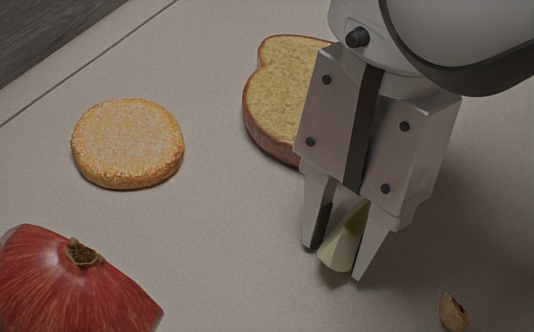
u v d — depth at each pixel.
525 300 0.941
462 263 0.956
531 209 0.989
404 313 0.928
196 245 0.951
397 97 0.843
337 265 0.923
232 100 1.035
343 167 0.890
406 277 0.946
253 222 0.966
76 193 0.973
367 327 0.920
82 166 0.973
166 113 1.004
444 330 0.922
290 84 1.017
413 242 0.964
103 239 0.949
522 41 0.658
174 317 0.914
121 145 0.982
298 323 0.918
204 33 1.077
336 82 0.872
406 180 0.863
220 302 0.924
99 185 0.978
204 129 1.016
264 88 1.012
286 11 1.097
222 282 0.934
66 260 0.824
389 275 0.946
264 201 0.978
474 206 0.987
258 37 1.077
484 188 0.998
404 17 0.683
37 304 0.820
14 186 0.974
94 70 1.048
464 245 0.966
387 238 0.908
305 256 0.951
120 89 1.036
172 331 0.908
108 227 0.956
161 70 1.050
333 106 0.880
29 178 0.979
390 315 0.927
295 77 1.021
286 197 0.981
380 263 0.952
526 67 0.666
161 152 0.981
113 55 1.059
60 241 0.831
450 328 0.912
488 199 0.992
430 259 0.957
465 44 0.669
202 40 1.072
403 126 0.849
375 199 0.882
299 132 0.904
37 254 0.826
